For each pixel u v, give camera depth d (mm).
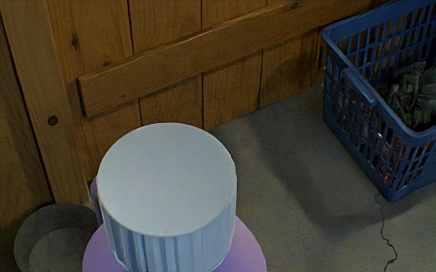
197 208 345
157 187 352
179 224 340
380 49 1918
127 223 340
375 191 1785
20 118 1476
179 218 342
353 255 1678
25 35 1308
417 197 1774
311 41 1826
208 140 369
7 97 1417
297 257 1676
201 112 1815
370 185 1795
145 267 364
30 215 1641
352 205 1760
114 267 393
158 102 1706
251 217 1740
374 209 1753
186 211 344
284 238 1706
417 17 1926
